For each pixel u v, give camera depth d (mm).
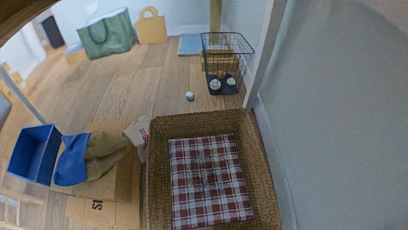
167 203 501
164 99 809
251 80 608
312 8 261
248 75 805
